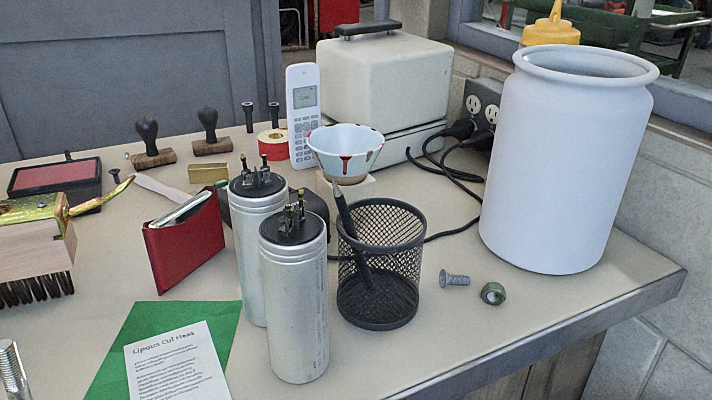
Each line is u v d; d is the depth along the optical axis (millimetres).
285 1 4772
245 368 415
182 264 497
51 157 752
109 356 423
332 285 508
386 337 448
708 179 511
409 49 683
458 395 435
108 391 392
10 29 1627
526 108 460
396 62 655
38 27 1651
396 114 696
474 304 487
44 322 457
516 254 527
